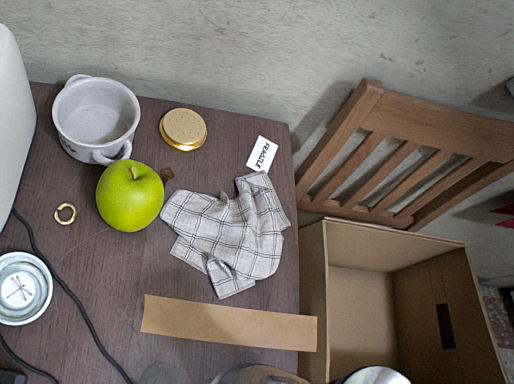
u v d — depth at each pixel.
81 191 0.553
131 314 0.475
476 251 0.945
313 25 0.458
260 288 0.487
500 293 1.177
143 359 0.449
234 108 0.656
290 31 0.479
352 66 0.499
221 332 0.462
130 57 0.598
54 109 0.534
